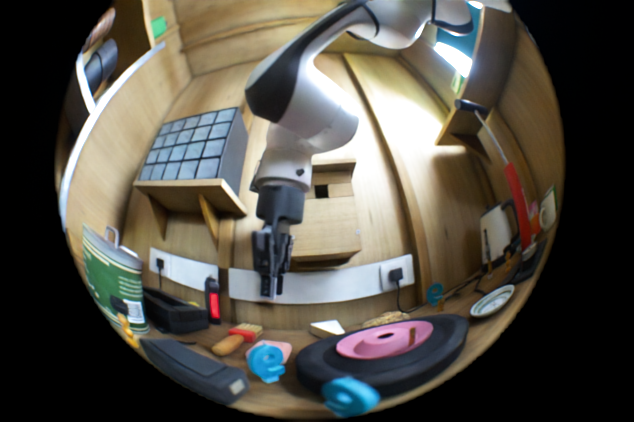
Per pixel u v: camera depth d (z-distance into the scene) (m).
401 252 0.493
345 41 1.262
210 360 0.060
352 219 0.389
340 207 0.407
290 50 0.189
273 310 0.402
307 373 0.077
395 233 0.534
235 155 0.573
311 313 0.398
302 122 0.232
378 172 0.673
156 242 0.492
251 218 0.583
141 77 0.628
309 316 0.392
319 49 0.204
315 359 0.113
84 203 0.198
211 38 0.994
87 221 0.193
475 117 0.525
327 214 0.399
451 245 0.472
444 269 0.425
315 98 0.216
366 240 0.530
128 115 0.583
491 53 0.255
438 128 0.819
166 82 0.922
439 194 0.601
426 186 0.626
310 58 0.203
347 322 0.372
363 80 0.995
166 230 0.531
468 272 0.384
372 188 0.636
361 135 0.783
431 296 0.298
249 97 0.210
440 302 0.228
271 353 0.110
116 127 0.487
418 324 0.140
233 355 0.131
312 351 0.139
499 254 0.238
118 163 0.521
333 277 0.436
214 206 0.520
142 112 0.716
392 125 0.821
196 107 0.983
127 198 0.577
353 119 0.257
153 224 0.537
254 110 0.218
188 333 0.152
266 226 0.238
